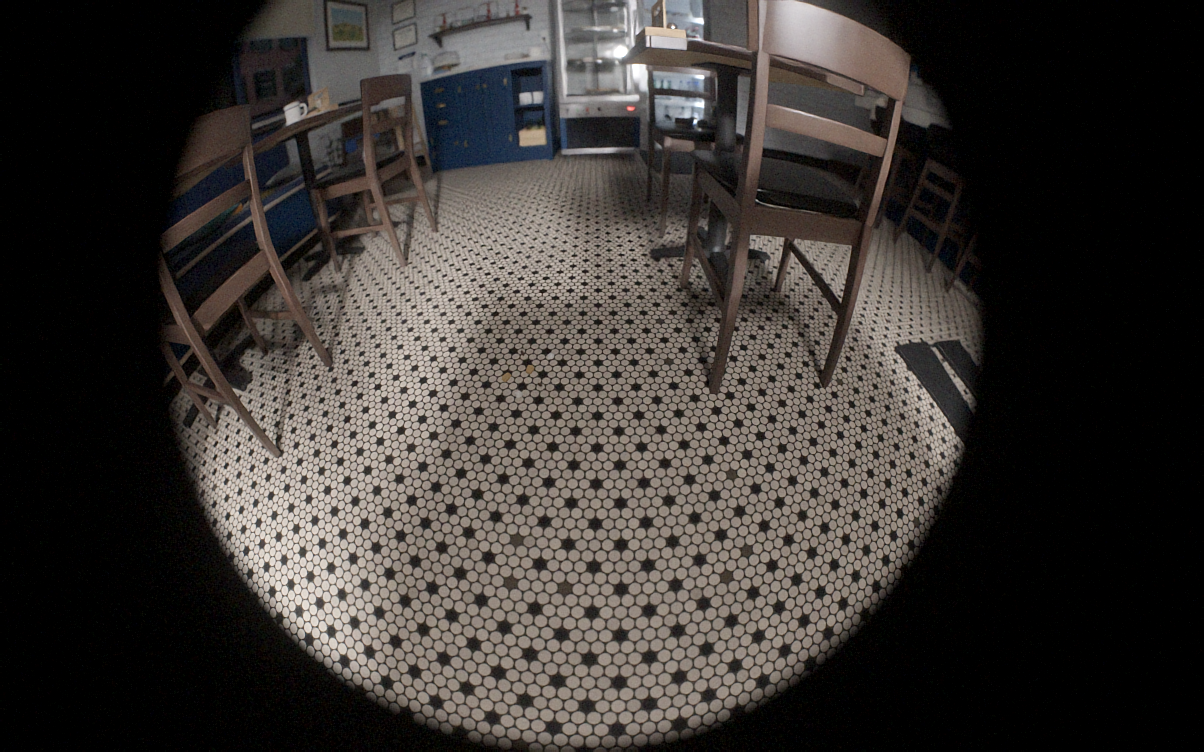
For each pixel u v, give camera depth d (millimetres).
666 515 542
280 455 606
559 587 447
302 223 1612
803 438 618
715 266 1213
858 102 1679
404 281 1297
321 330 1052
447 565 470
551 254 1388
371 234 1808
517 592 439
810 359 811
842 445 573
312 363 905
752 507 520
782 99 2696
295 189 1499
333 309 1165
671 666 312
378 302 1182
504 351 937
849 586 322
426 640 346
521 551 503
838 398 682
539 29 2600
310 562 410
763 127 474
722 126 999
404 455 662
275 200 1339
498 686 296
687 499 562
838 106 2569
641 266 1272
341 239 1701
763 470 580
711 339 923
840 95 2491
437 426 732
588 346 937
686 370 838
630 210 1755
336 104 1373
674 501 563
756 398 736
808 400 700
